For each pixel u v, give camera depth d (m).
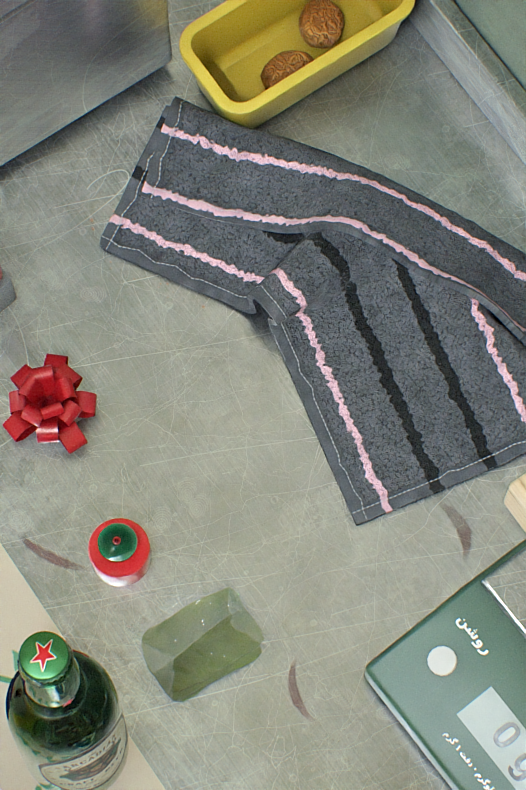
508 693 1.208
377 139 1.353
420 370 1.302
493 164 1.348
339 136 1.354
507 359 1.290
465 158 1.349
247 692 1.247
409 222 1.306
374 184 1.318
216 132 1.325
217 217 1.321
